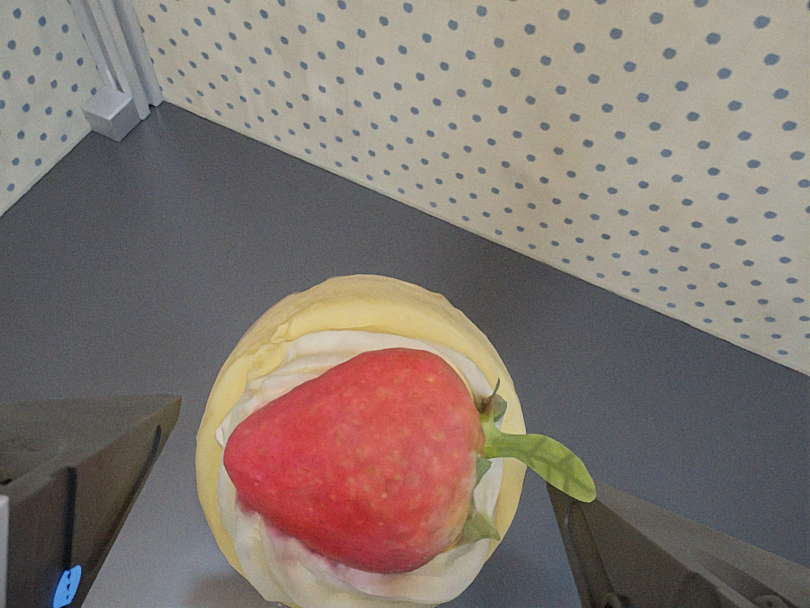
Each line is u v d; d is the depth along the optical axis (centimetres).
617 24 29.6
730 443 41.1
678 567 8.3
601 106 33.7
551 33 31.5
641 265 42.6
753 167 32.8
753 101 29.9
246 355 12.3
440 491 9.6
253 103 46.5
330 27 37.3
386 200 48.4
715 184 34.6
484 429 11.1
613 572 9.9
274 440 10.0
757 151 31.9
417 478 9.5
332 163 48.3
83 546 8.1
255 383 11.5
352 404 9.9
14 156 42.7
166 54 46.2
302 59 40.5
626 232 40.6
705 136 32.5
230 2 39.2
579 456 39.4
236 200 46.8
